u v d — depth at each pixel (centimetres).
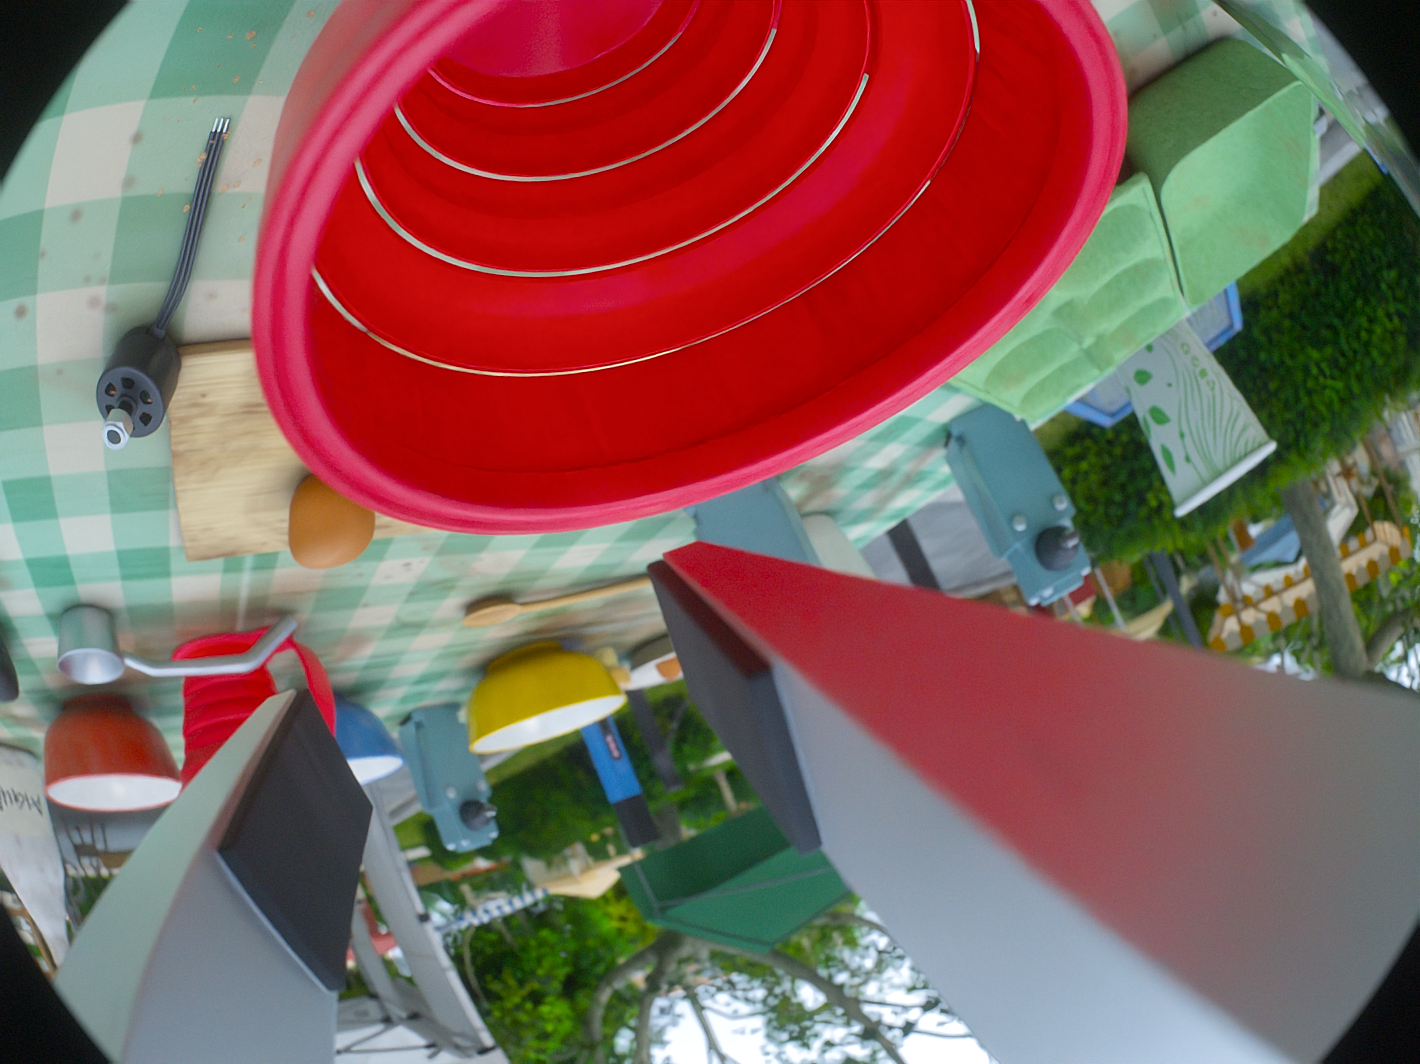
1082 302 21.5
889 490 46.3
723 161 10.2
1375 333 168.3
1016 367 27.6
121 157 6.6
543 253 9.9
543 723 52.2
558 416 9.6
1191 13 11.2
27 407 9.3
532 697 42.5
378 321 7.5
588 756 580.3
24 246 5.9
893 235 9.5
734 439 9.9
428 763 49.1
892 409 9.7
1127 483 281.7
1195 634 411.2
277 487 18.3
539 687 42.9
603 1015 1193.0
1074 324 21.4
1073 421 289.1
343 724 35.8
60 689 21.1
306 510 17.5
